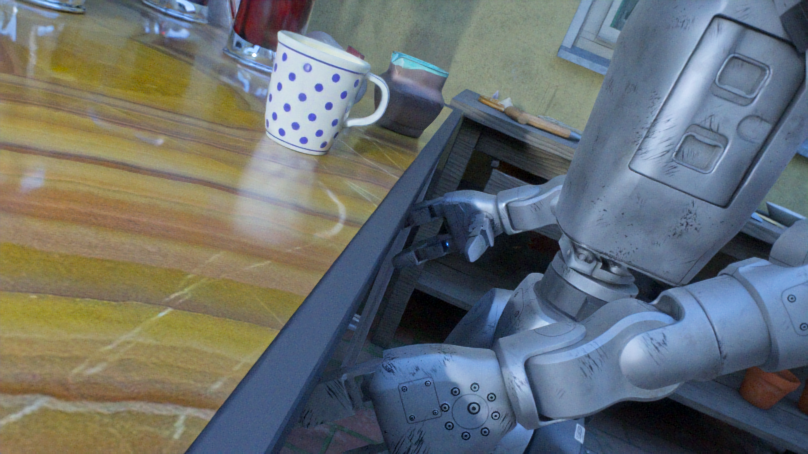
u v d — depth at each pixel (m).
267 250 0.309
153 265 0.254
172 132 0.427
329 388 0.361
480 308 0.710
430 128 0.903
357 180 0.492
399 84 0.733
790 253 0.364
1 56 0.440
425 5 2.046
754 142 0.420
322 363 0.248
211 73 0.669
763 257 1.580
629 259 0.486
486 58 2.062
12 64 0.432
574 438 0.472
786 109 0.412
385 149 0.644
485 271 2.072
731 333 0.333
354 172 0.511
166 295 0.237
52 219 0.258
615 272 0.547
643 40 0.447
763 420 1.781
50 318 0.200
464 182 2.210
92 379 0.182
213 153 0.418
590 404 0.343
